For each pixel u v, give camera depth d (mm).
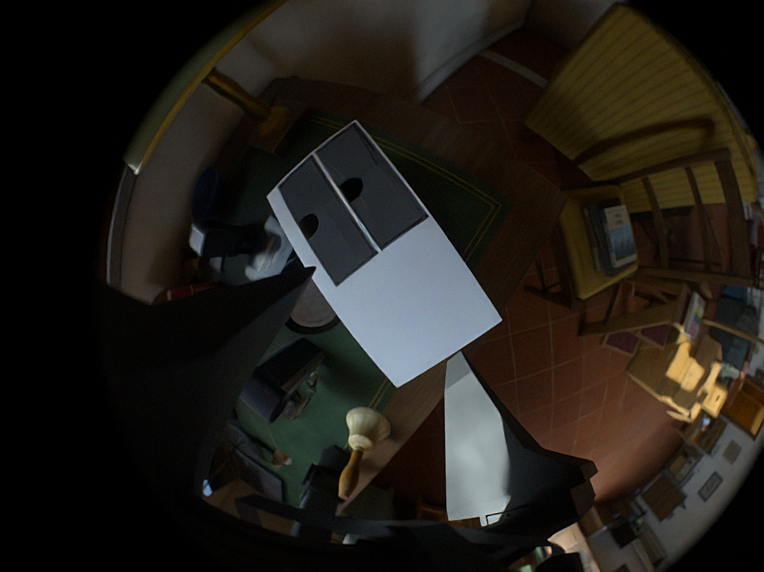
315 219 215
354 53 307
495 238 285
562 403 1251
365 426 298
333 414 327
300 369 235
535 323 1128
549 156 956
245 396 149
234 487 639
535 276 1080
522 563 785
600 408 1302
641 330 742
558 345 1162
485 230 282
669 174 405
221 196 220
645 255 1085
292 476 372
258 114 151
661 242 494
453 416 89
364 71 413
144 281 129
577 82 364
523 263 293
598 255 573
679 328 537
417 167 261
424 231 174
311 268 67
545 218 282
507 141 937
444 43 525
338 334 300
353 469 219
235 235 213
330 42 209
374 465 356
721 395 782
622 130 427
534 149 947
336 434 336
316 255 174
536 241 287
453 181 267
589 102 418
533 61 787
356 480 206
